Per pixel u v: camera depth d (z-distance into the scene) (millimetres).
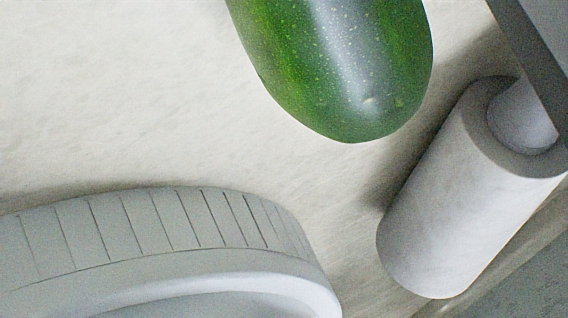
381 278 559
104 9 271
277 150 381
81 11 268
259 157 379
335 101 267
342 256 505
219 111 340
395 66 265
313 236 467
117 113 315
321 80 258
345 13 238
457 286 448
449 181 399
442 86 394
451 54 376
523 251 590
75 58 283
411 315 647
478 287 614
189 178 370
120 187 354
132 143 333
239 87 332
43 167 323
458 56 379
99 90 301
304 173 407
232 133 356
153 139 337
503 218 400
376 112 276
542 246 598
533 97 367
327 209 447
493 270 602
